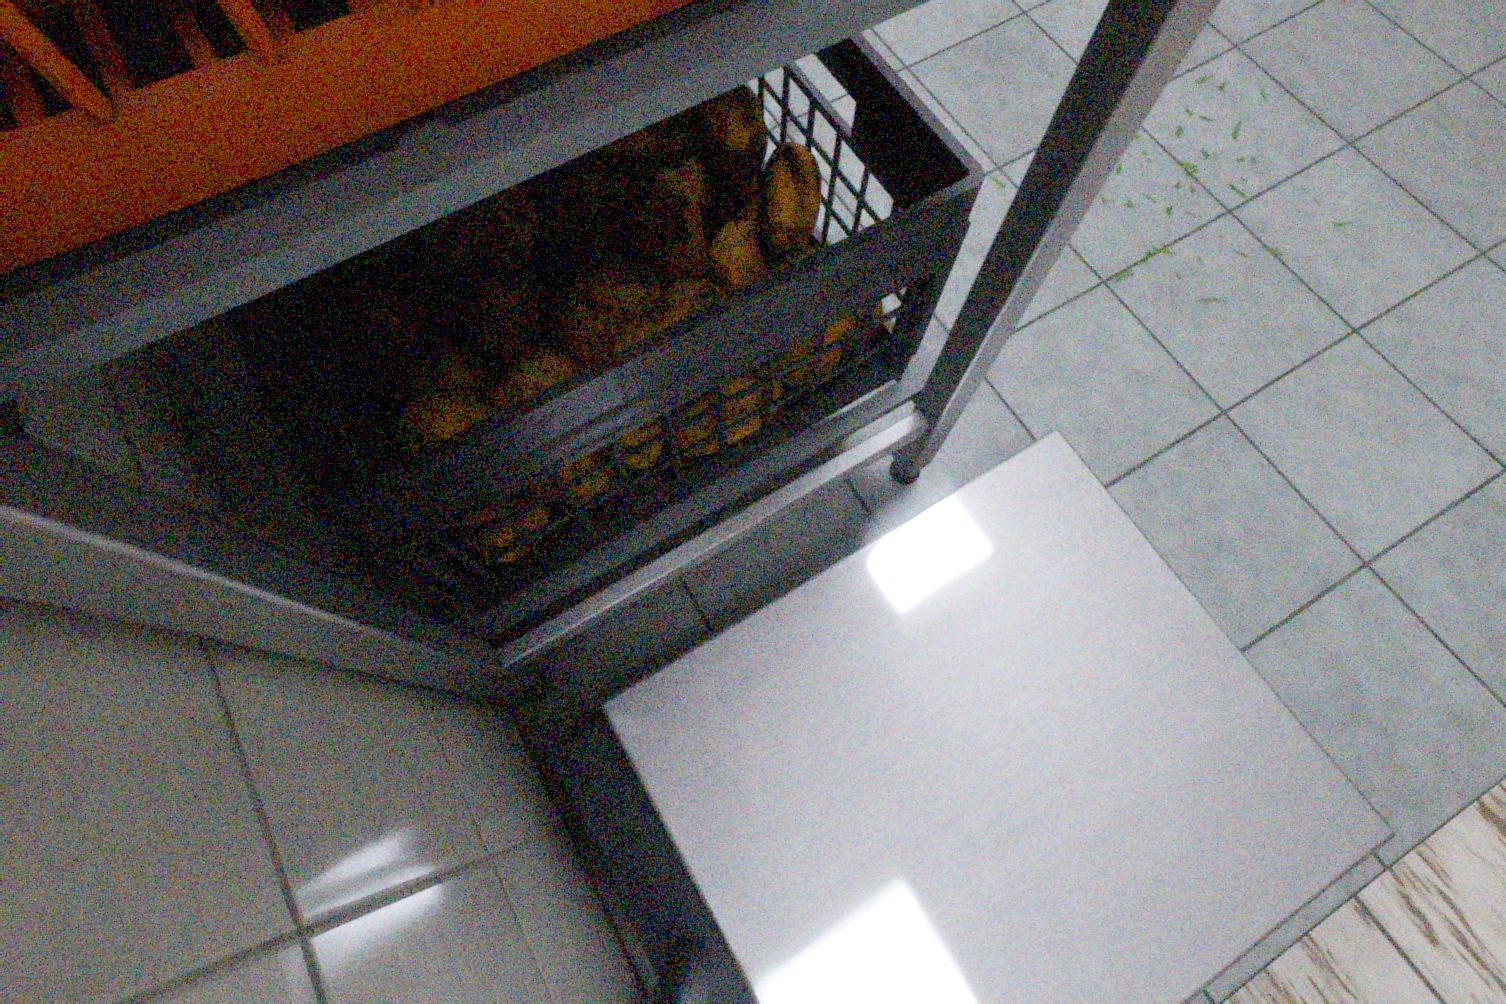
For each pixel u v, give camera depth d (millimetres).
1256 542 732
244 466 415
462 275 539
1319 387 795
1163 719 600
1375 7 994
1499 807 651
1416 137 917
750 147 557
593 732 612
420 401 467
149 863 215
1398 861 634
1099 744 592
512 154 205
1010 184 888
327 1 222
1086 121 327
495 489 400
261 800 275
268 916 248
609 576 713
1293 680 686
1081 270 845
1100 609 631
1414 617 708
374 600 368
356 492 338
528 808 566
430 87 195
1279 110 932
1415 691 684
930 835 568
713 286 575
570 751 607
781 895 552
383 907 312
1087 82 317
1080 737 594
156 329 192
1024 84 945
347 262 617
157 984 199
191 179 183
